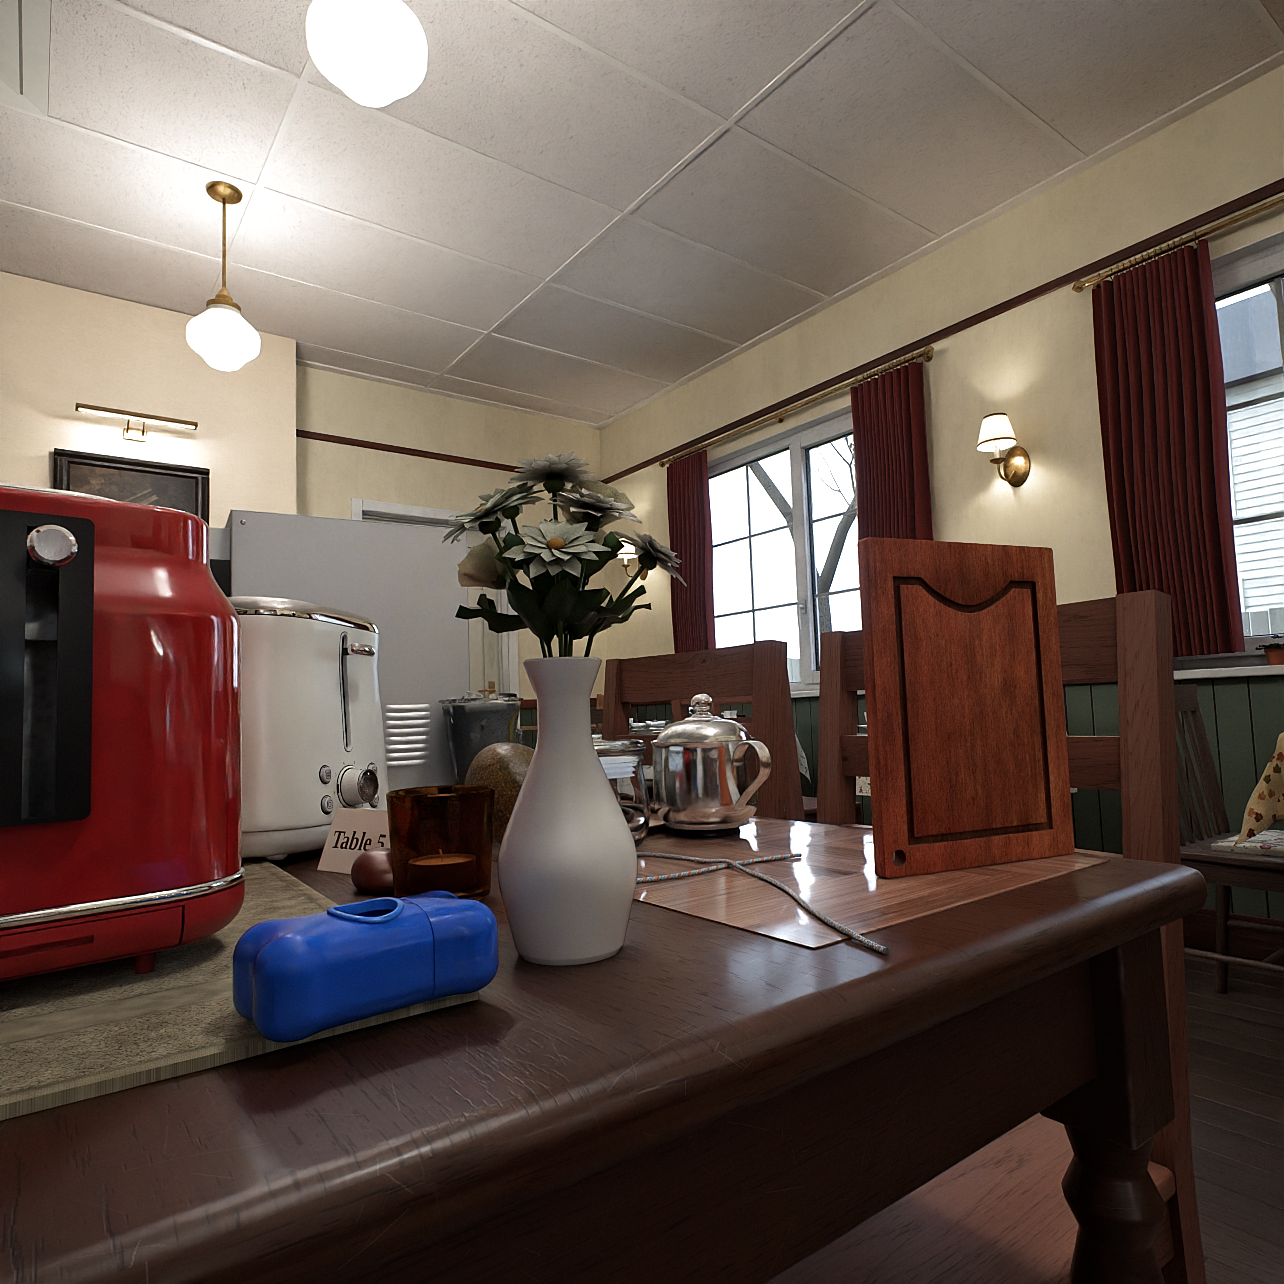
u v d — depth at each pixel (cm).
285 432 414.9
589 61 249.4
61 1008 29.7
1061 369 313.7
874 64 254.4
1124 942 42.9
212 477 393.0
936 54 251.4
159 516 34.9
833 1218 33.5
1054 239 316.7
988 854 51.0
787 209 326.9
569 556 31.6
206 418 393.5
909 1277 57.0
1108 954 46.7
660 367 472.7
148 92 255.3
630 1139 23.3
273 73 248.8
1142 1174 47.5
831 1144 33.7
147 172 292.1
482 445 514.7
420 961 27.9
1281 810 178.0
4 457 345.7
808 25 238.8
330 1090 23.2
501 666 519.0
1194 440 269.5
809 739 412.3
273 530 89.5
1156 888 45.4
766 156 295.2
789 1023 27.8
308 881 54.1
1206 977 245.9
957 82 263.1
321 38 163.7
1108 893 43.4
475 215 323.6
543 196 313.3
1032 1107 42.8
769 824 72.4
